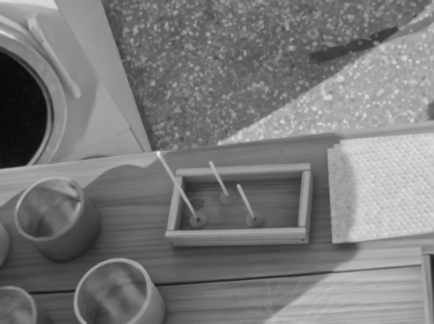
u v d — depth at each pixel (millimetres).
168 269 833
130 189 895
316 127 1841
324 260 795
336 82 1890
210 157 890
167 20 2124
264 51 1990
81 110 1641
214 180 864
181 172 865
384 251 784
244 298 796
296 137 875
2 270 884
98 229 874
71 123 1659
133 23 2150
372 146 838
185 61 2037
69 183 869
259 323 779
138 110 1996
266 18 2042
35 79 1485
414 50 1881
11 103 1510
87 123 1671
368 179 820
